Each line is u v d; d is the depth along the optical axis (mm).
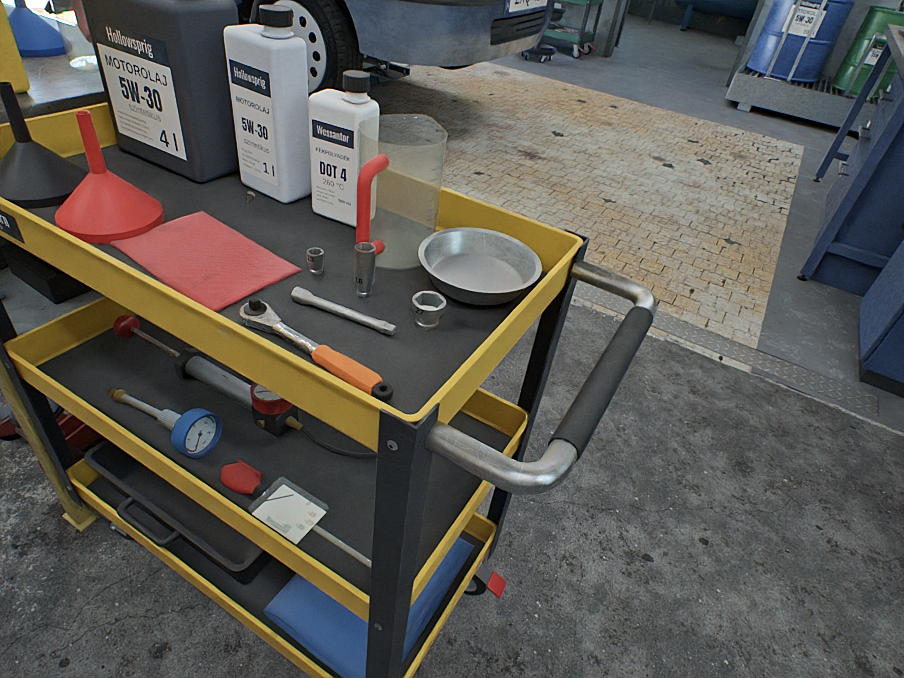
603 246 2531
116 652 1042
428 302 632
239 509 711
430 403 451
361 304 645
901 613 1291
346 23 2604
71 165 763
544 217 2692
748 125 4421
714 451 1620
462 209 774
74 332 980
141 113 807
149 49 733
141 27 721
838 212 2299
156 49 726
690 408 1751
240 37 701
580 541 1337
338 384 456
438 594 1039
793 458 1635
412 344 600
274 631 960
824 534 1437
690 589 1276
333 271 691
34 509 1238
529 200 2826
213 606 1124
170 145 809
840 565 1371
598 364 549
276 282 657
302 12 2594
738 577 1313
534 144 3487
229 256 685
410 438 435
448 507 820
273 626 966
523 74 4852
